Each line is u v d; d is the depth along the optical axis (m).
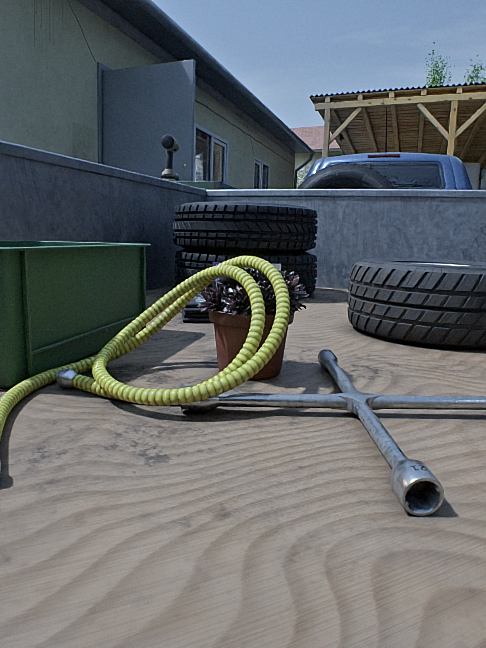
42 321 0.593
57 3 3.453
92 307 0.706
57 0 3.449
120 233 1.405
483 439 0.448
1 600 0.232
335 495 0.344
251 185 8.043
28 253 0.556
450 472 0.382
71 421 0.465
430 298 0.805
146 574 0.257
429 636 0.218
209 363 0.695
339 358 0.745
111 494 0.336
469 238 1.641
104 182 1.309
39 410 0.491
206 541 0.287
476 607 0.236
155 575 0.256
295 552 0.279
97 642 0.210
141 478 0.360
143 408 0.507
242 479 0.364
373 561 0.272
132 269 0.824
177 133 3.856
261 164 8.492
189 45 4.651
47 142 3.527
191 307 1.009
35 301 0.576
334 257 1.814
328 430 0.463
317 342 0.856
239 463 0.390
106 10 4.000
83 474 0.363
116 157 4.109
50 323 0.609
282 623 0.225
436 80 42.329
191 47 4.700
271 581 0.254
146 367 0.664
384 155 3.750
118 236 1.397
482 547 0.285
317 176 1.818
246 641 0.214
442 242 1.674
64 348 0.644
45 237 1.114
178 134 3.854
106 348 0.594
